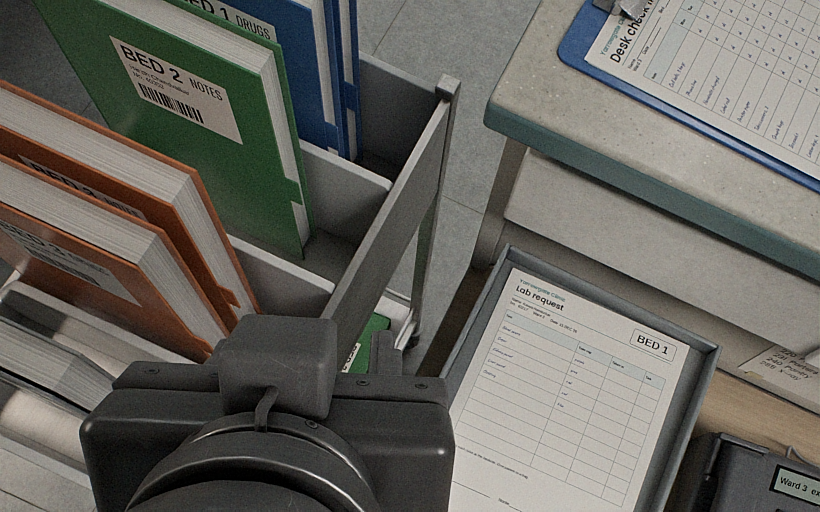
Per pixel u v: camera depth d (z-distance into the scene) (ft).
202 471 0.462
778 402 2.616
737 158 1.526
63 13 1.798
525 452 1.947
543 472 1.937
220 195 2.453
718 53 1.582
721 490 2.198
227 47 1.726
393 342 0.926
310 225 2.619
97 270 1.687
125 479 0.576
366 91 2.489
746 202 1.497
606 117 1.514
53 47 5.402
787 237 1.498
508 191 2.063
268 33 1.903
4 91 1.621
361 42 5.756
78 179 1.662
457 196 5.469
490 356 2.013
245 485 0.423
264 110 1.811
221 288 2.008
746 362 2.488
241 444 0.475
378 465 0.588
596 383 2.028
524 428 1.966
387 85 2.408
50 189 1.569
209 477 0.485
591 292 2.068
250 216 2.511
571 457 1.959
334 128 2.199
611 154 1.498
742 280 1.808
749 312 1.929
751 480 2.197
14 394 2.421
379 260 2.387
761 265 1.720
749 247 1.575
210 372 0.667
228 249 1.989
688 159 1.510
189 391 0.620
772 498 2.314
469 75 5.795
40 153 1.609
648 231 1.788
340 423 0.590
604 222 1.834
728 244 1.715
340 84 2.259
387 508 0.616
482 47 5.888
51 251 1.713
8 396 2.417
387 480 0.598
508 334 2.037
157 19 1.724
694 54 1.574
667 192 1.521
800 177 1.520
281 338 0.588
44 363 1.462
